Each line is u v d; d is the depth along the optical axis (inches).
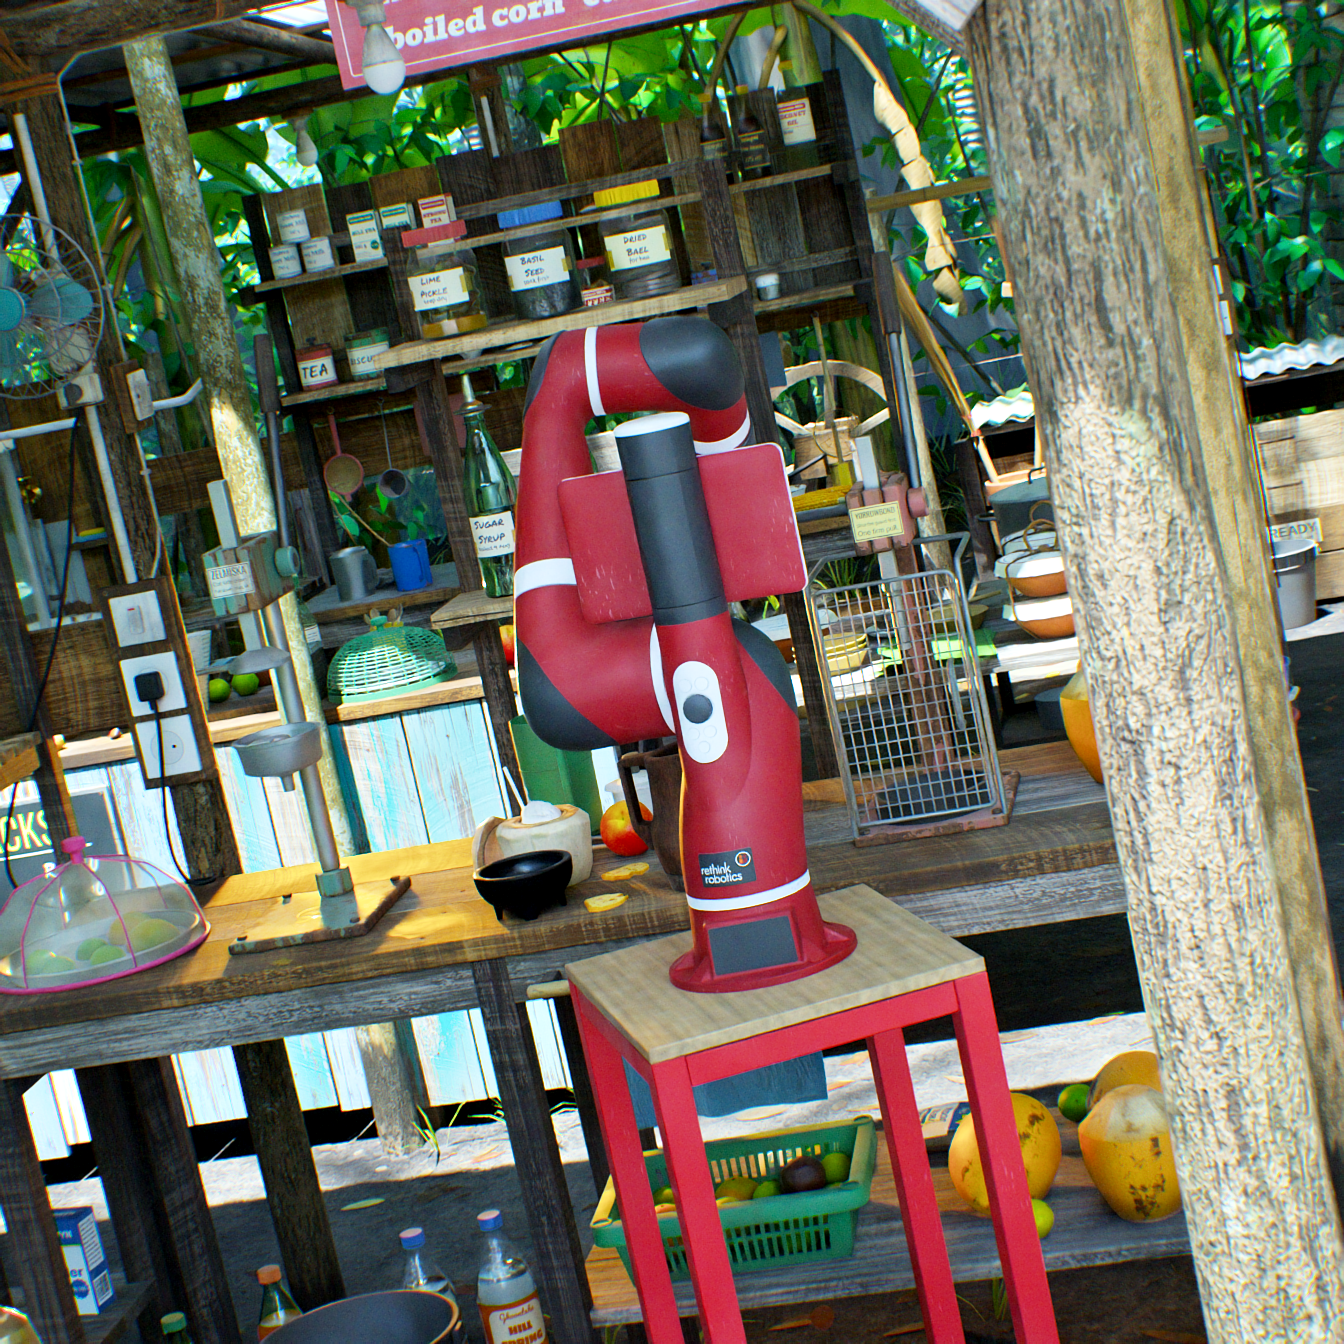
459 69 300.59
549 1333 179.31
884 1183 155.99
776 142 292.56
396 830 217.69
